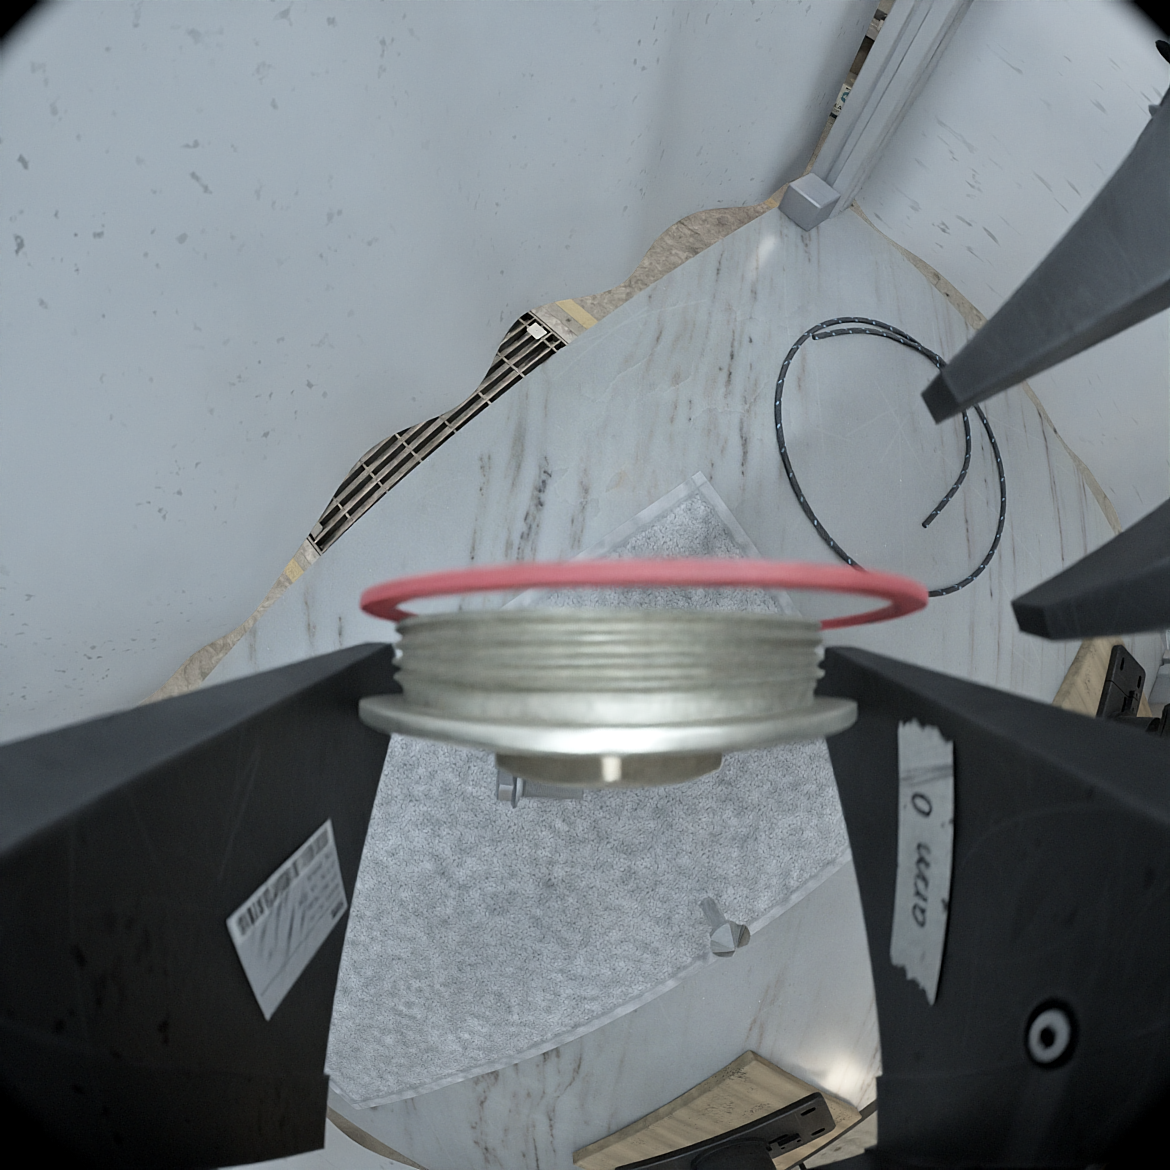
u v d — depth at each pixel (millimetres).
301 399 255
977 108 225
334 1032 284
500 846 318
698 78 233
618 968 307
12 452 109
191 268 137
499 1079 289
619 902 315
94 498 161
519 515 353
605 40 158
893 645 352
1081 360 321
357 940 301
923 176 324
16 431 107
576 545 352
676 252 1274
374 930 303
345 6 83
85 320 111
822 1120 261
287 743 57
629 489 359
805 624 65
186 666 1064
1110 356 287
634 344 376
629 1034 302
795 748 335
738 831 325
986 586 363
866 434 375
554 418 364
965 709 51
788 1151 253
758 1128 260
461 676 59
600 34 154
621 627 55
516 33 145
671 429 367
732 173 356
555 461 360
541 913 312
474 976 302
